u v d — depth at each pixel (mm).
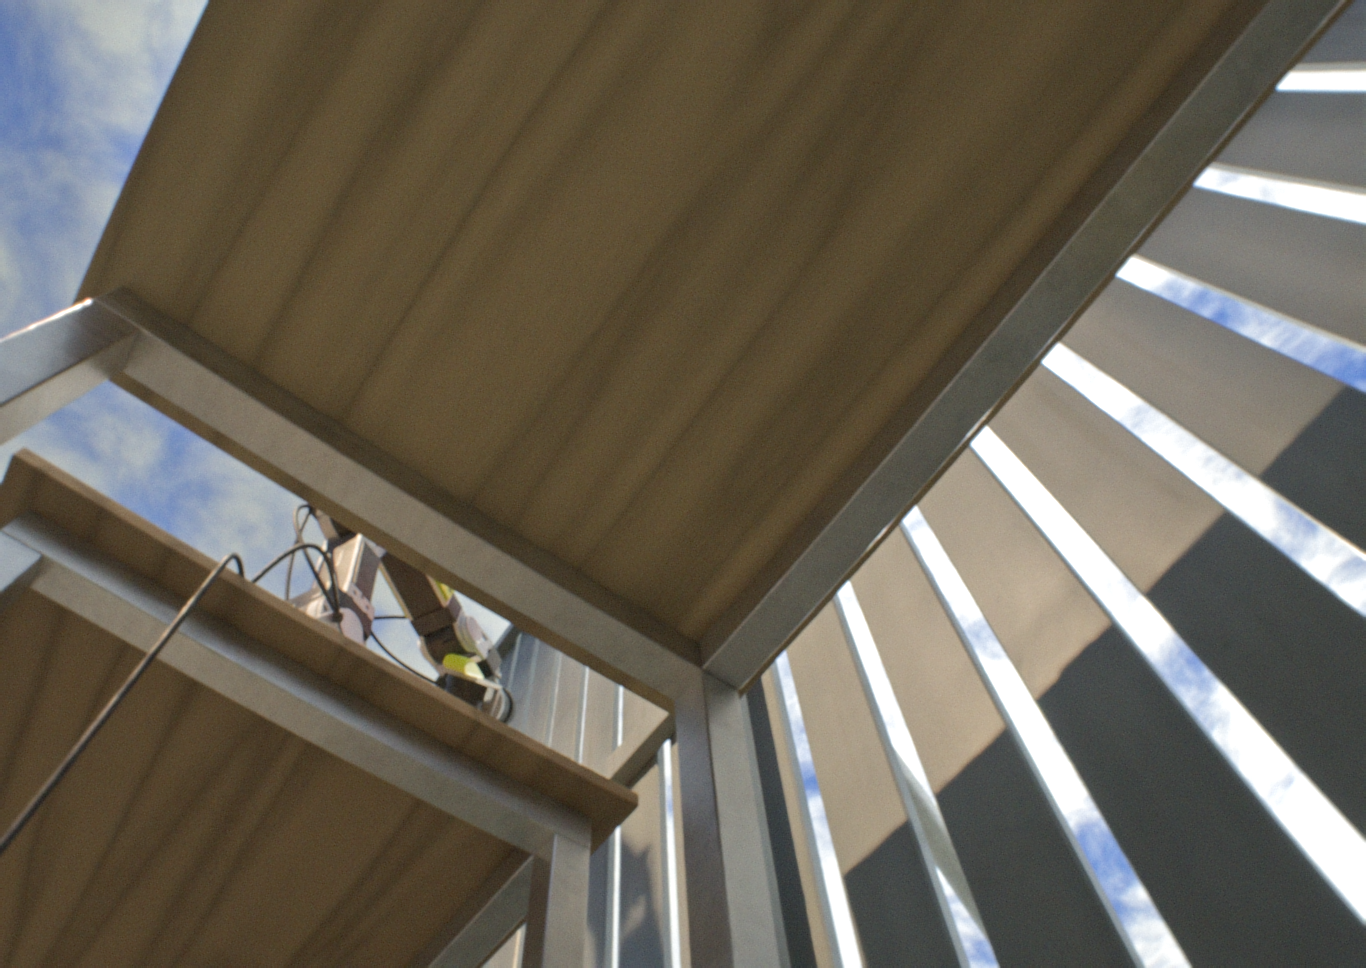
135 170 611
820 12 584
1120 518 727
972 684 777
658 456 718
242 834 884
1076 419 850
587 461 718
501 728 839
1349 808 452
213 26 574
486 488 726
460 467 718
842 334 680
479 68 593
